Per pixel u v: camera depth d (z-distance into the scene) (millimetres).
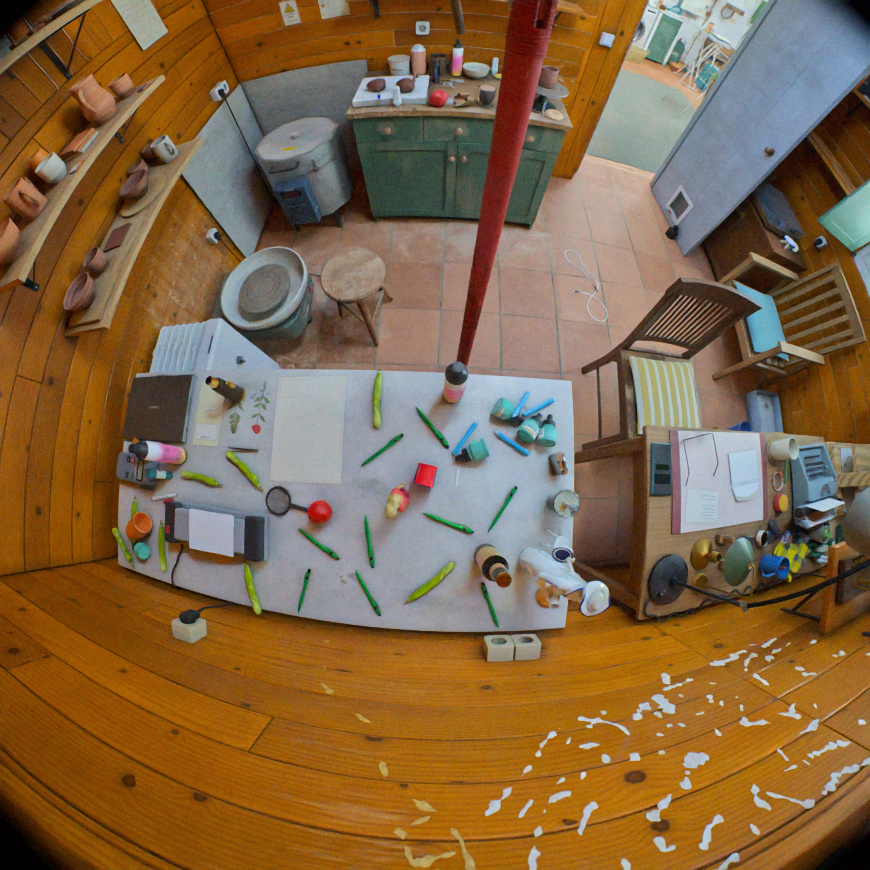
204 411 850
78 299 553
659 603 751
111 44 355
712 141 1194
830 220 781
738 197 1192
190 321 1294
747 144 971
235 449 833
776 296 1386
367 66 1093
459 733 389
